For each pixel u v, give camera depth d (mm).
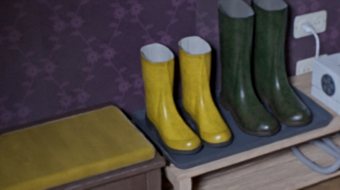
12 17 2305
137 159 2230
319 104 2697
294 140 2503
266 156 2825
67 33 2414
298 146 2878
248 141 2494
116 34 2496
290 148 2841
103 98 2577
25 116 2470
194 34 2634
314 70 2690
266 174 2726
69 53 2447
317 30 2873
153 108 2502
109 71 2543
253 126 2504
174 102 2672
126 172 2212
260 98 2702
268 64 2617
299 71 2915
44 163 2177
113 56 2526
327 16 2873
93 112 2420
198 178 2715
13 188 2084
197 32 2636
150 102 2506
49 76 2449
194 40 2544
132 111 2652
